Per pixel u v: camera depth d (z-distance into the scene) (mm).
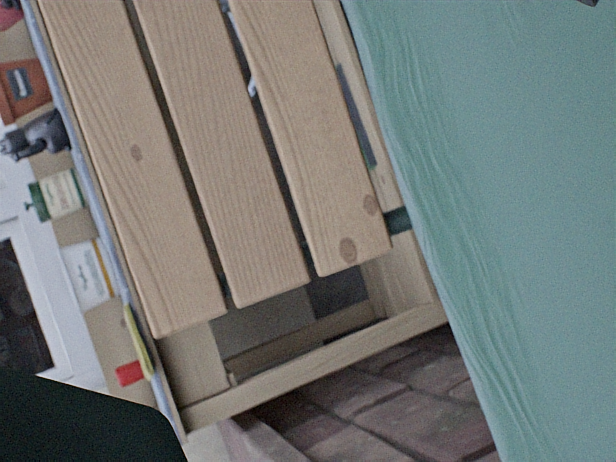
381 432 1654
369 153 2038
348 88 2035
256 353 2358
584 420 354
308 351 2555
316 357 1913
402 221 773
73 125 1792
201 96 748
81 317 2483
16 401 110
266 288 758
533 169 327
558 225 324
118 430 118
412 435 1535
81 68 744
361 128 2036
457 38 349
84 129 747
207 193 752
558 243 328
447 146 384
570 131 296
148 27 743
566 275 330
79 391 121
